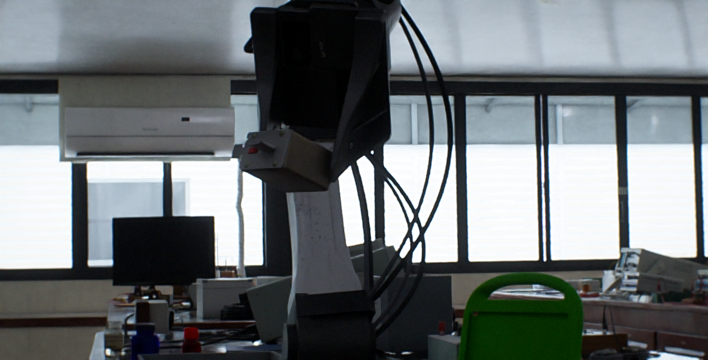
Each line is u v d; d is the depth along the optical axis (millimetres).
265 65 1043
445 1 8763
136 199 10062
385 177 1389
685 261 6992
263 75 1043
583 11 9049
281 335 3537
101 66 9591
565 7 8964
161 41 9185
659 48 9823
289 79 1074
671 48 9835
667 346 6101
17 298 9577
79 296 9652
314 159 1003
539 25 9262
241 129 11066
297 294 1285
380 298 3221
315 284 1297
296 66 1070
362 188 1346
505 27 9268
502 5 8878
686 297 6341
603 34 9490
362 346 1275
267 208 9909
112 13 8658
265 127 1030
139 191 10077
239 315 5275
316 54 1057
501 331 2141
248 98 10922
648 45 9751
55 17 8667
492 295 8909
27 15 8607
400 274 3554
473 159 11407
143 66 9639
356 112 1036
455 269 10129
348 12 1032
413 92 10152
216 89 9874
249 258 11039
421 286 3166
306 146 997
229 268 9842
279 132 992
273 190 9924
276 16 1039
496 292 8839
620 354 2840
